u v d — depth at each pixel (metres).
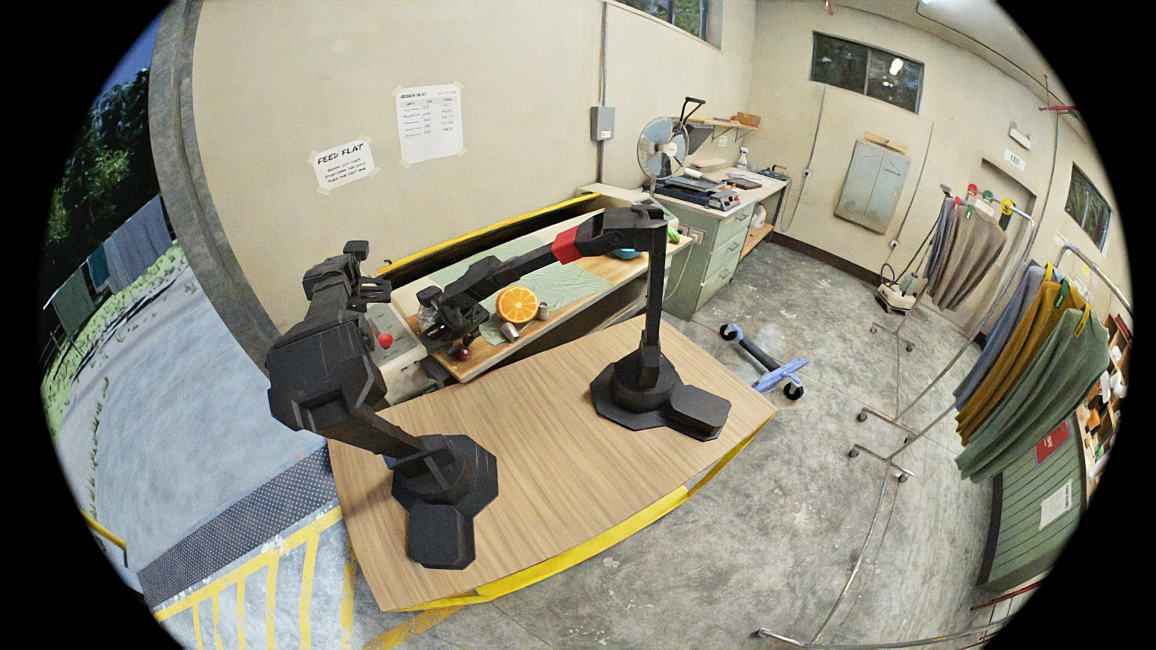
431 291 0.637
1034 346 0.339
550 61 1.056
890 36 1.116
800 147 2.626
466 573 0.387
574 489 0.534
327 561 0.834
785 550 0.974
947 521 0.778
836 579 0.781
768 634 0.597
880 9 0.883
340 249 0.908
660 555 1.035
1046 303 0.269
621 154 1.728
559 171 1.472
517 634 0.732
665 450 0.601
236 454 1.134
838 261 3.009
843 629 0.535
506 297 0.758
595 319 1.296
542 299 0.902
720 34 1.728
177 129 0.247
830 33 1.552
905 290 2.206
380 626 0.643
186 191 0.358
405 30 0.605
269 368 0.191
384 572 0.359
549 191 1.497
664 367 0.677
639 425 0.641
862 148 2.138
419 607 0.379
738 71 2.205
